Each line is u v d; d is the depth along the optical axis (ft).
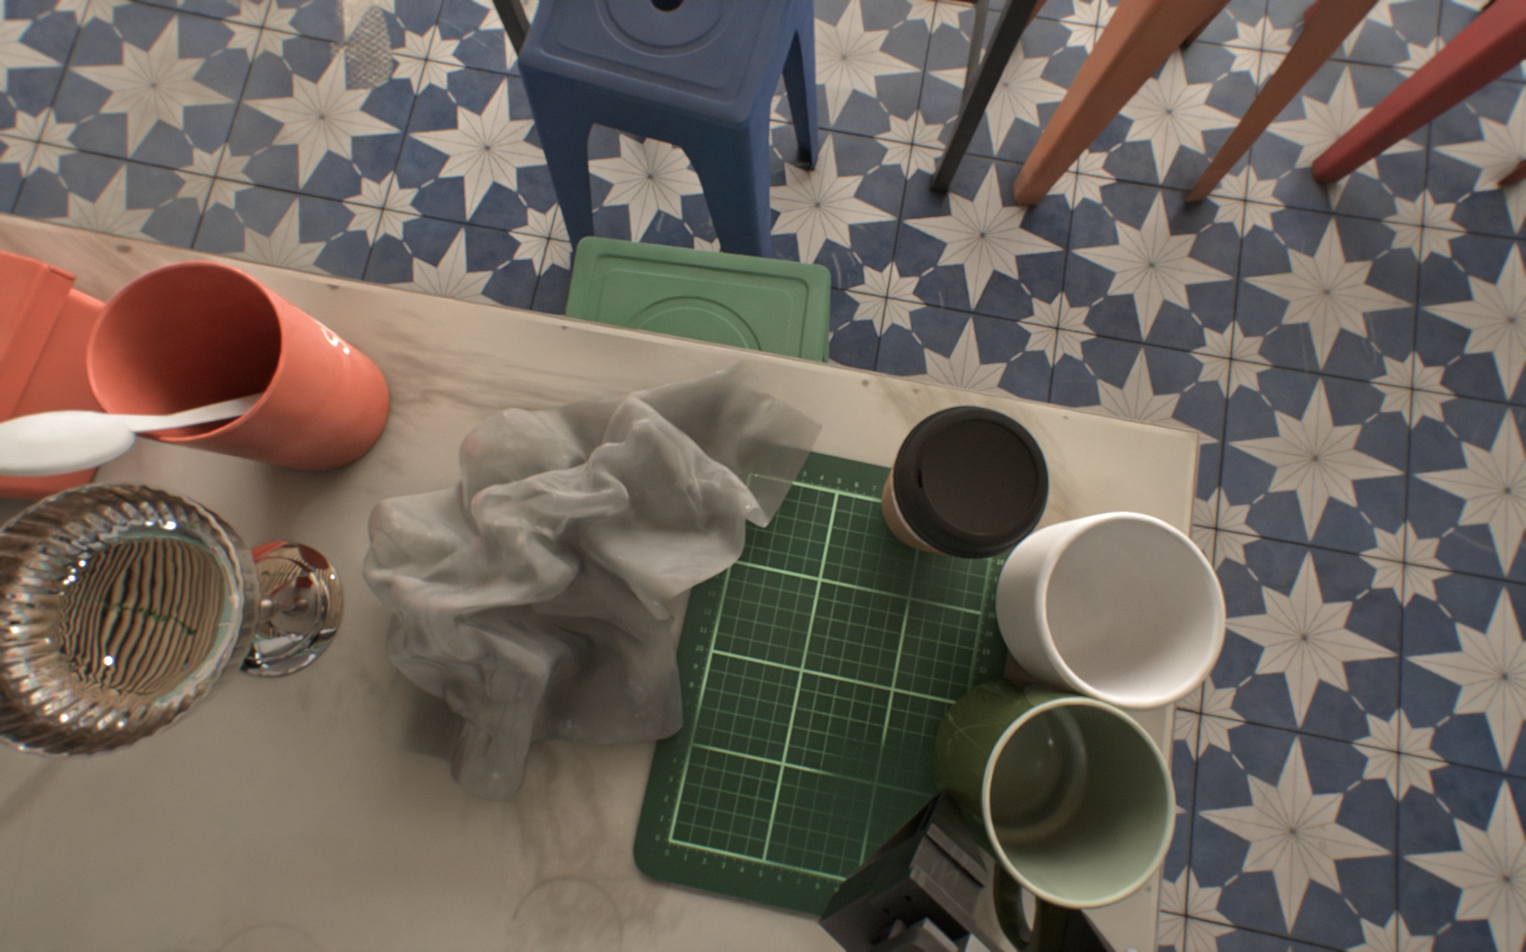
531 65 2.480
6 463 0.817
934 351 3.861
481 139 4.046
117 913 1.161
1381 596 3.665
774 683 1.216
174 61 4.105
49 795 1.189
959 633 1.232
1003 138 4.069
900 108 4.095
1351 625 3.641
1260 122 3.423
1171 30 2.892
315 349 1.062
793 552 1.252
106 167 3.997
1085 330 3.886
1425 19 4.198
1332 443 3.793
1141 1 2.862
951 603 1.240
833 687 1.216
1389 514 3.734
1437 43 4.178
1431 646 3.627
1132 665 1.132
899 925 0.758
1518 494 3.755
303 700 1.214
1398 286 3.938
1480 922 3.426
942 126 4.079
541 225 3.964
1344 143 3.862
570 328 1.325
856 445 1.293
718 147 2.584
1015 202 4.005
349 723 1.209
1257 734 3.551
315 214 3.965
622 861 1.176
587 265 2.358
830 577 1.246
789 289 2.356
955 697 1.214
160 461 1.279
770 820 1.180
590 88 2.485
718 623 1.232
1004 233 3.975
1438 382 3.851
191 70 4.097
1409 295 3.930
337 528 1.262
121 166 3.999
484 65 4.121
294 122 4.053
